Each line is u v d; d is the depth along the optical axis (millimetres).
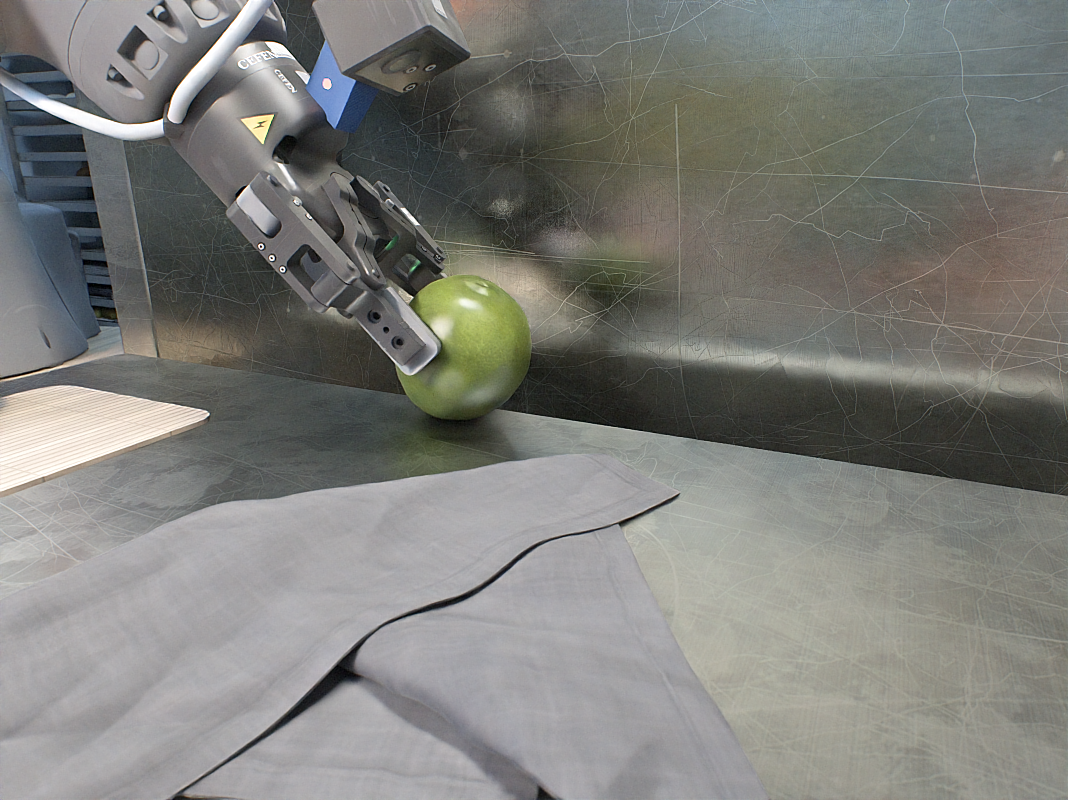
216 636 202
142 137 350
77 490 307
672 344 442
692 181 411
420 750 166
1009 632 210
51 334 750
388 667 179
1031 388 366
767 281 408
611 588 226
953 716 178
